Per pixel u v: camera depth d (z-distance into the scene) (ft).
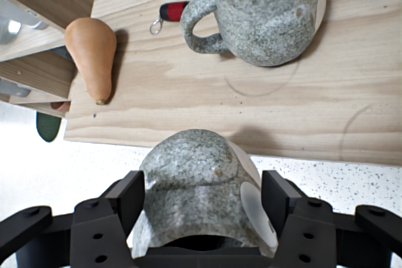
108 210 0.259
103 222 0.206
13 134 6.475
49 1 1.441
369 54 0.629
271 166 3.024
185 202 0.367
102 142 1.062
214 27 0.897
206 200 0.366
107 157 4.507
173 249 0.203
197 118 0.846
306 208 0.262
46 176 5.321
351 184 2.579
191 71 0.905
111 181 4.321
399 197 2.366
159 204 0.383
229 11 0.559
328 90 0.658
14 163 6.117
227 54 0.843
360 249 0.246
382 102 0.592
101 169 4.515
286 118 0.696
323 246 0.172
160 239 0.331
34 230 0.234
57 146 5.366
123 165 4.263
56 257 0.252
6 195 5.968
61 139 5.350
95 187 4.488
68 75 3.496
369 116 0.599
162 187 0.404
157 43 1.028
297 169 2.870
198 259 0.186
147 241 0.342
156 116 0.941
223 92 0.818
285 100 0.709
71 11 1.567
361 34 0.648
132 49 1.100
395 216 0.243
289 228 0.195
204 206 0.357
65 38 1.011
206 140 0.465
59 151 5.288
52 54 3.283
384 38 0.620
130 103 1.028
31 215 0.248
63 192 4.912
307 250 0.168
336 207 2.599
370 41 0.634
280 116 0.706
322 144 0.636
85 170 4.730
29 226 0.229
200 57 0.898
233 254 0.197
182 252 0.199
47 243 0.247
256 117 0.741
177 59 0.952
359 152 0.593
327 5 0.710
